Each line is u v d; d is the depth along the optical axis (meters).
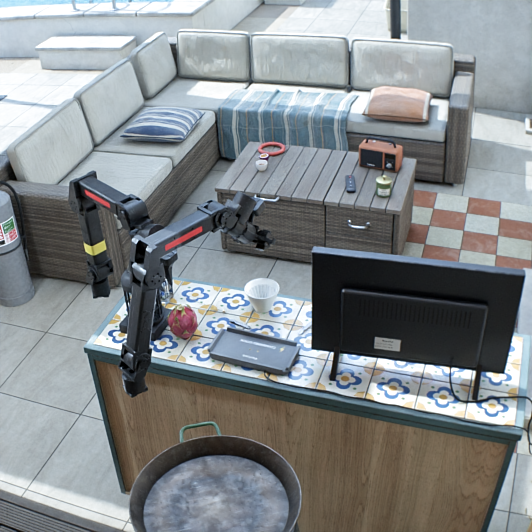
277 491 1.777
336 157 3.921
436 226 3.993
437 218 4.056
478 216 4.016
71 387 3.360
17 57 7.650
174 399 2.269
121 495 2.812
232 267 3.947
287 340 2.139
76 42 6.958
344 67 4.683
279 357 2.103
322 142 4.499
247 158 4.040
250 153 4.086
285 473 1.788
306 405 2.017
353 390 1.969
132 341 2.007
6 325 3.810
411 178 3.667
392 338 1.898
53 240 3.871
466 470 1.906
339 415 2.001
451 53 4.310
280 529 1.682
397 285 1.825
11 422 3.225
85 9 7.076
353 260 1.834
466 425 1.801
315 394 1.986
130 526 2.684
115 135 4.592
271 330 2.225
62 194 3.689
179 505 1.788
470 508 1.983
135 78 4.796
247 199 2.003
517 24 4.696
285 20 7.515
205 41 5.036
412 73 4.467
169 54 5.162
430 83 4.442
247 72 5.022
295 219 3.715
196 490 1.819
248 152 4.099
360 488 2.139
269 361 2.096
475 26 4.860
